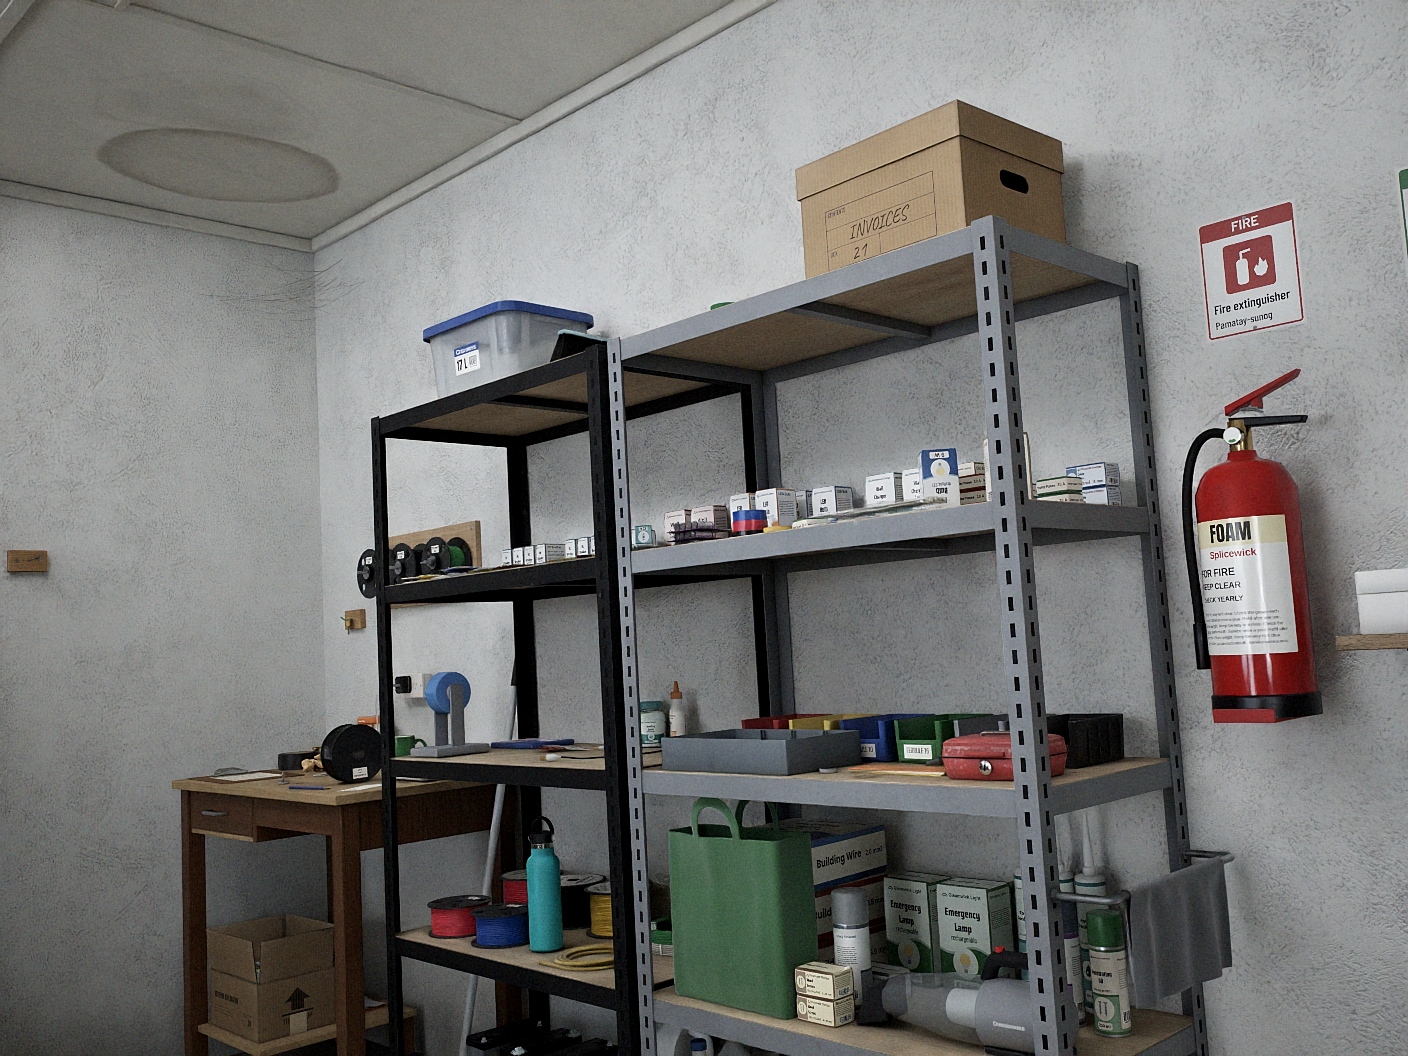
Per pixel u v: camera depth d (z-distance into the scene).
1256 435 2.025
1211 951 1.880
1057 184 2.203
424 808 3.218
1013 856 2.321
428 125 3.457
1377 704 1.886
